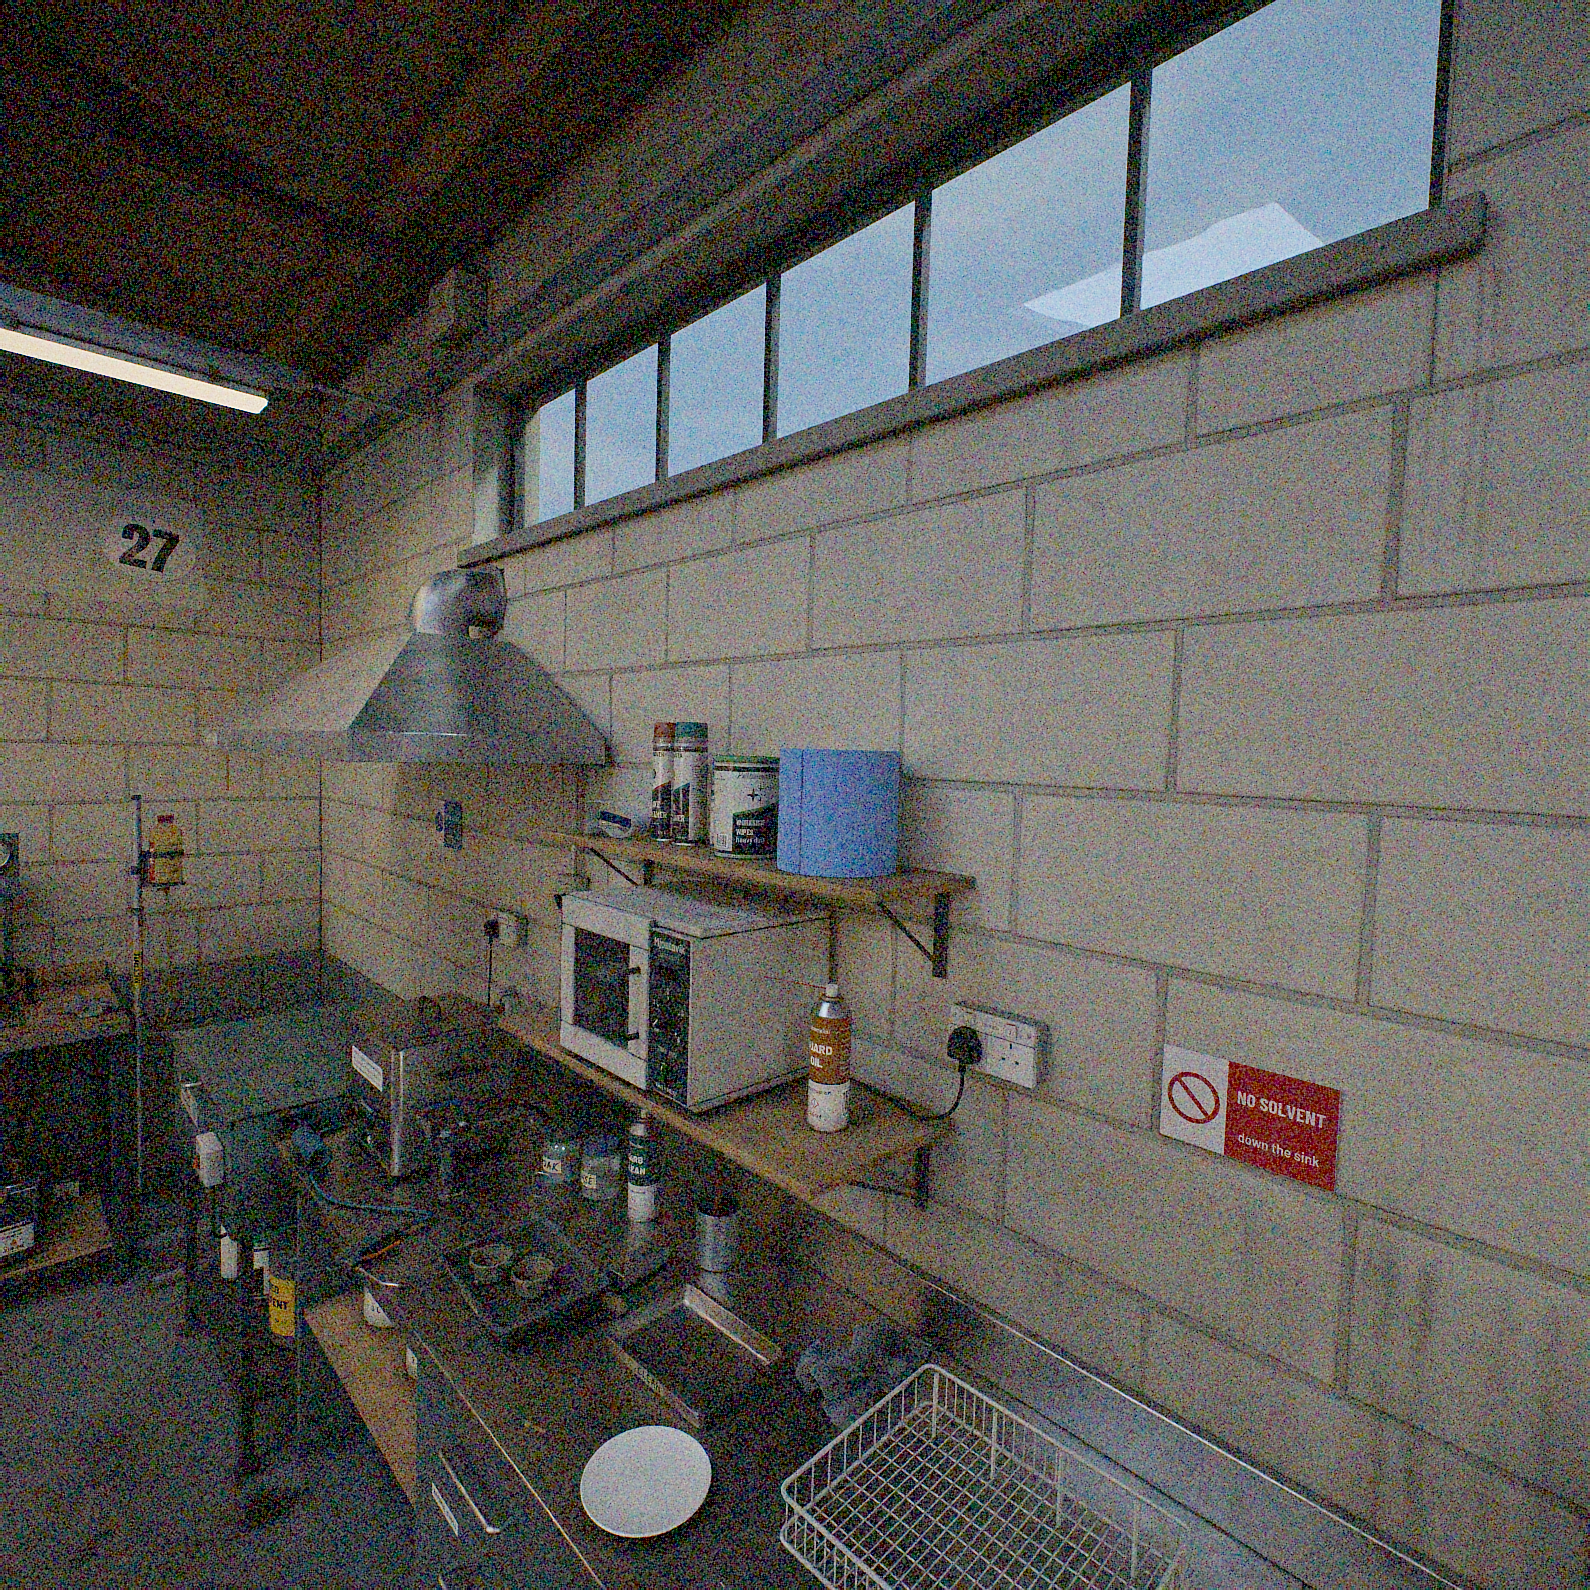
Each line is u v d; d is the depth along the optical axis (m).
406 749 1.703
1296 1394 1.013
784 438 1.572
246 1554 1.927
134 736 3.302
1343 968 0.972
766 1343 1.321
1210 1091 1.073
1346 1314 0.978
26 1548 1.926
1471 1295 0.893
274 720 2.106
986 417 1.298
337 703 1.887
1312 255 0.956
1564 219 0.829
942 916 1.360
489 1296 1.454
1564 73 0.827
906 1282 1.407
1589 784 0.822
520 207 2.477
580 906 1.533
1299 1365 1.011
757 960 1.392
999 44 1.290
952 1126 1.350
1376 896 0.949
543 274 2.271
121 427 3.183
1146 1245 1.141
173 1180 3.471
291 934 3.718
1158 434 1.113
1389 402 0.935
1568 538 0.830
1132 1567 0.954
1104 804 1.173
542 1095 2.296
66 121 1.904
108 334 2.128
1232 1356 1.064
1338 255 0.938
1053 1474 1.131
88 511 3.169
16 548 3.038
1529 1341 0.860
